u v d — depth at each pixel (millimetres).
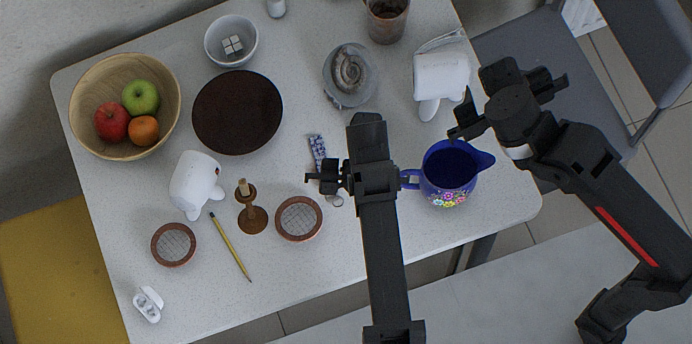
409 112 1898
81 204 2294
